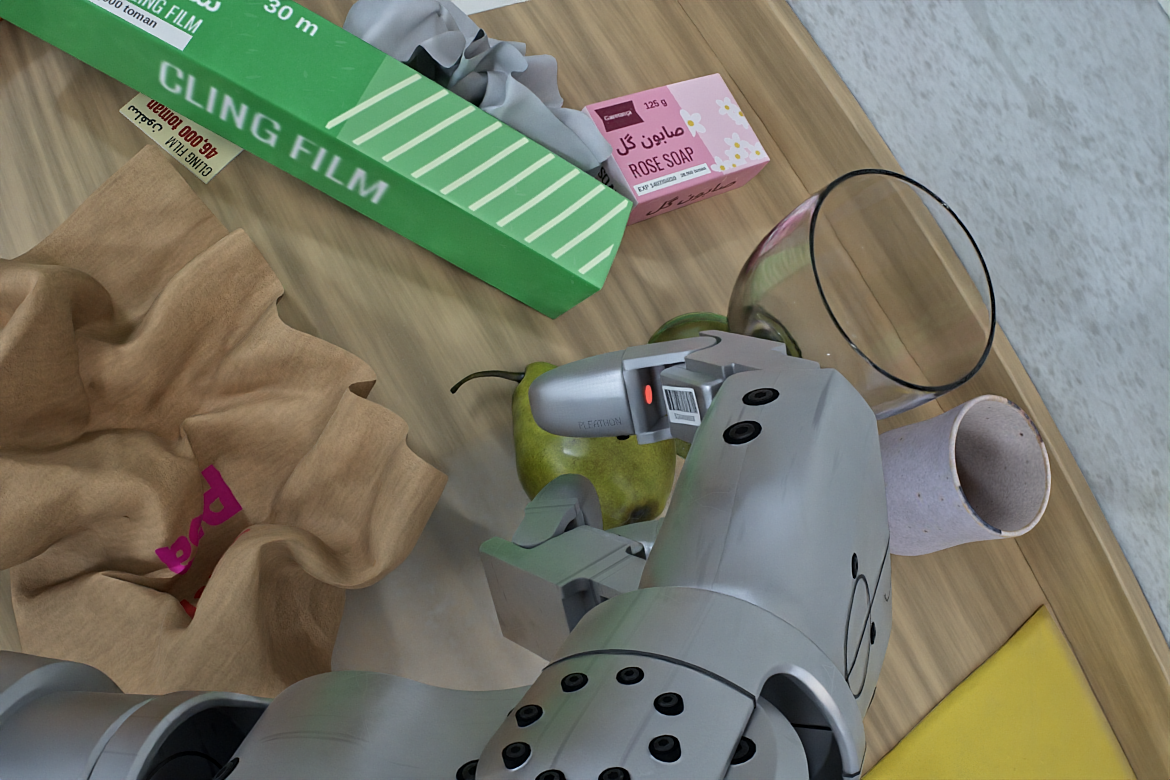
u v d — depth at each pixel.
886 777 0.413
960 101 0.414
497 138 0.376
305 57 0.340
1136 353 0.392
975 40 0.390
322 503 0.333
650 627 0.136
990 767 0.437
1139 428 0.408
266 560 0.290
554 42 0.476
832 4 0.448
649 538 0.270
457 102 0.370
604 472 0.343
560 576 0.195
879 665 0.195
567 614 0.193
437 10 0.381
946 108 0.423
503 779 0.112
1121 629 0.447
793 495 0.163
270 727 0.132
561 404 0.258
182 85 0.336
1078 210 0.387
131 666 0.283
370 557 0.304
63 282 0.293
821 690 0.133
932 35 0.408
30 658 0.159
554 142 0.400
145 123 0.378
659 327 0.445
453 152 0.363
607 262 0.388
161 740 0.130
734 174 0.456
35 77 0.365
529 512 0.231
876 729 0.422
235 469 0.344
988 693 0.450
